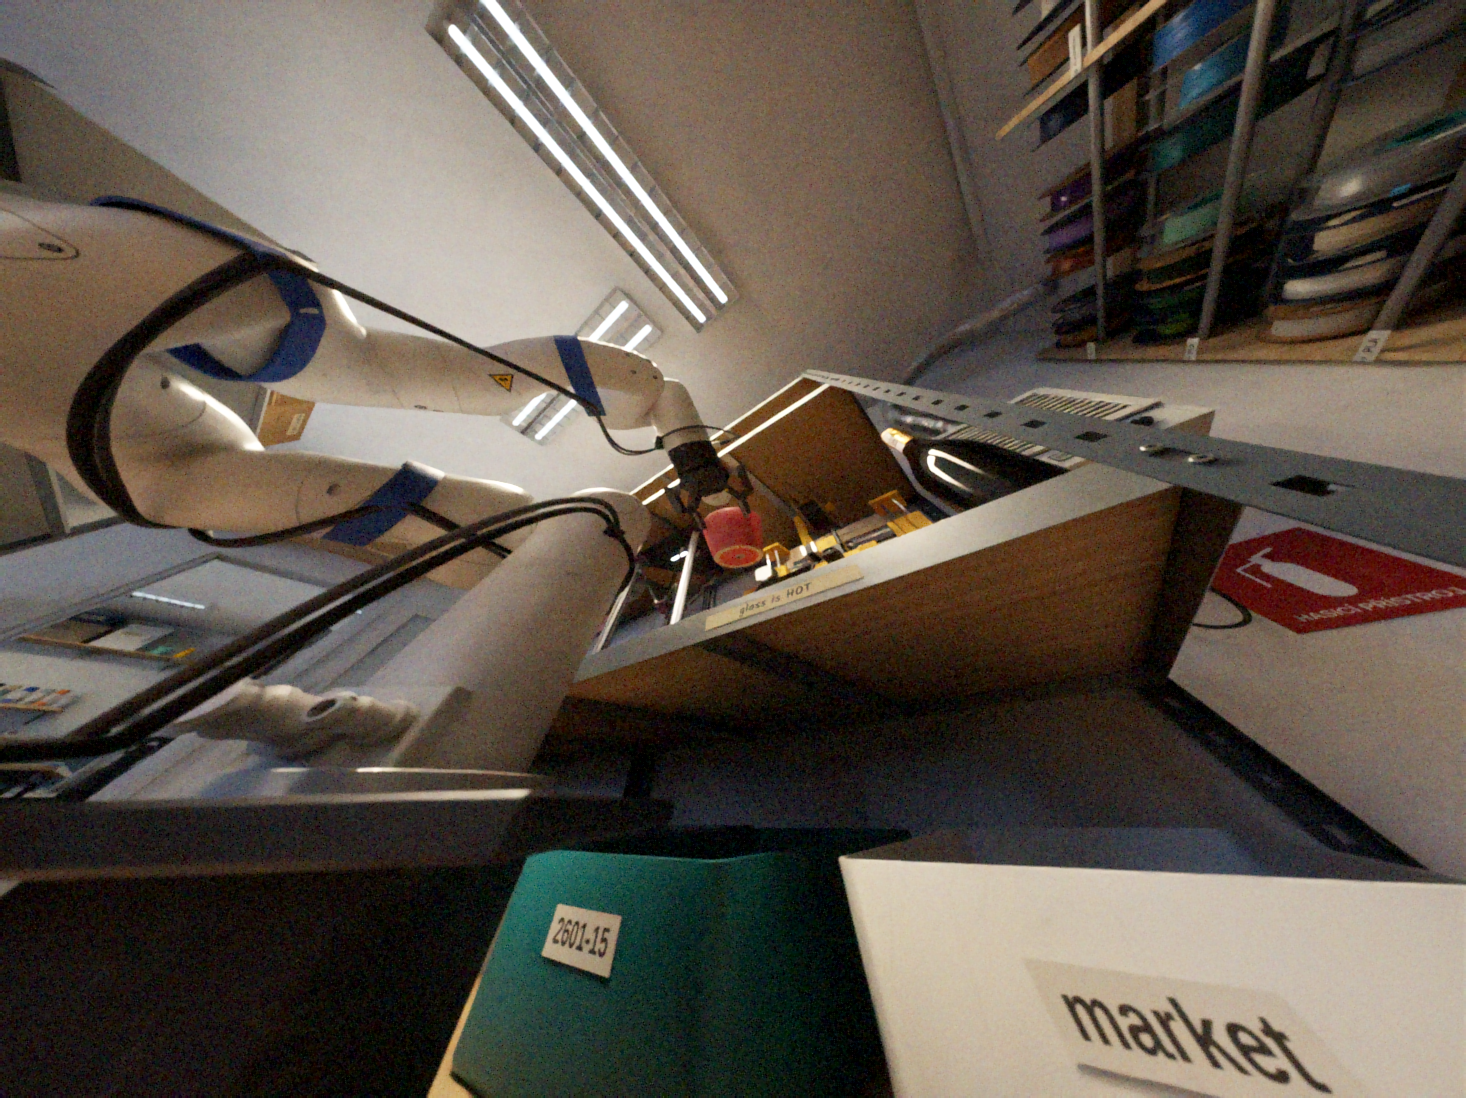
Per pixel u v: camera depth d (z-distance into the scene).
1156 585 0.279
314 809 0.059
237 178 1.169
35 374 0.133
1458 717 0.320
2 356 0.126
